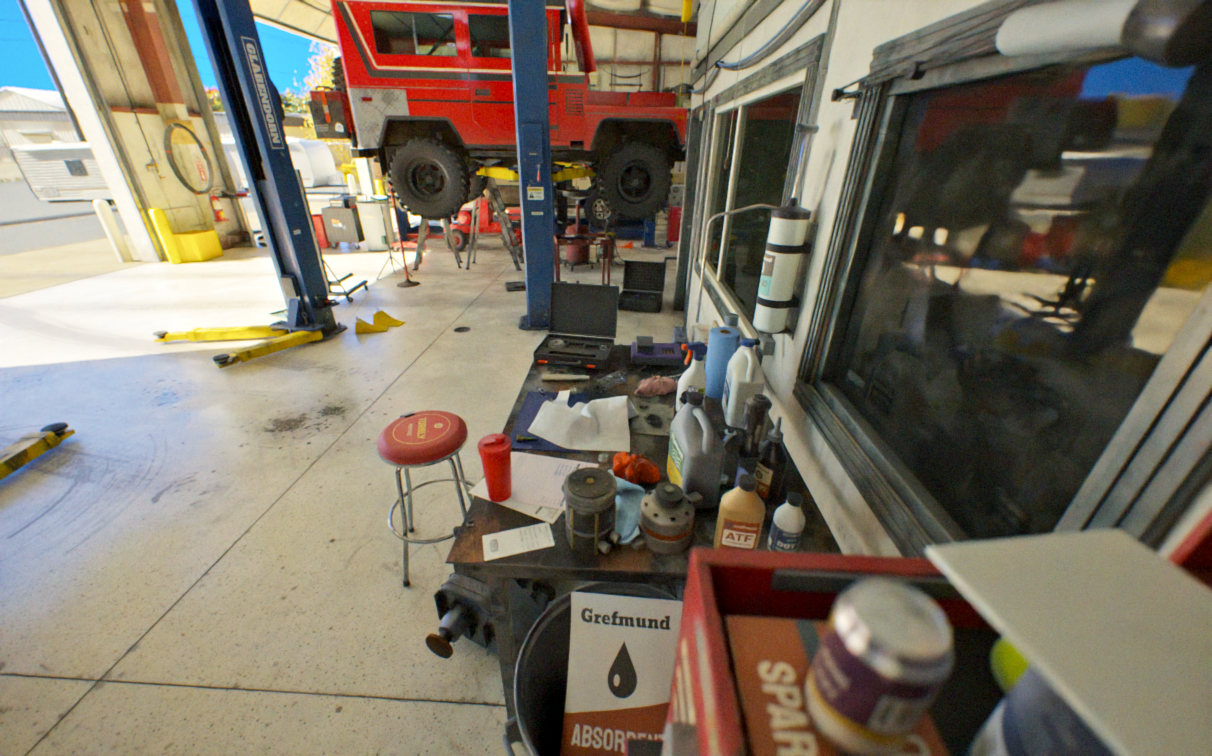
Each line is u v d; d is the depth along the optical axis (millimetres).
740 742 316
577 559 1094
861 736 299
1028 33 655
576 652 1166
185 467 2746
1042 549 343
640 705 1101
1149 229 1511
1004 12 729
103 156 6597
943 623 283
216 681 1664
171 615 1891
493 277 6785
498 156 5268
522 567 1080
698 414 1196
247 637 1813
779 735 332
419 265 7382
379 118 4650
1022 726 300
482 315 5269
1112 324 1607
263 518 2385
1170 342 1436
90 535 2265
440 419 1970
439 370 3974
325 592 1999
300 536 2280
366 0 4216
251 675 1684
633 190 5261
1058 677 259
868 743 299
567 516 1097
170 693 1625
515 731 1013
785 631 404
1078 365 1739
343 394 3570
